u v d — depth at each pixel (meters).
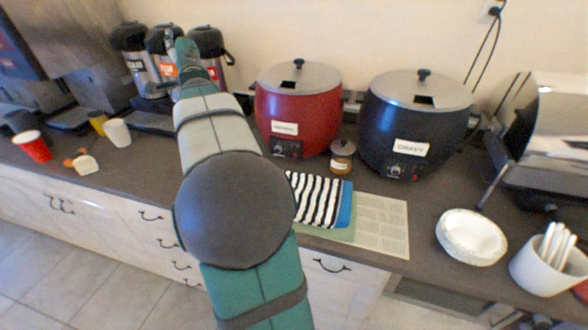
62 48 0.962
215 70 0.981
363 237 0.694
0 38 0.838
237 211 0.165
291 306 0.206
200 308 1.397
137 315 1.374
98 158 0.991
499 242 0.596
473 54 0.871
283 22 0.997
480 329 0.914
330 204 0.730
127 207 0.976
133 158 0.988
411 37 0.896
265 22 1.018
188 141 0.221
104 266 1.596
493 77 0.896
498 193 0.815
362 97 0.841
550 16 0.753
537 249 0.601
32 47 0.878
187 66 0.516
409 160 0.758
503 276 0.606
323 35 0.982
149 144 1.061
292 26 0.996
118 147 1.047
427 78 0.777
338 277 0.812
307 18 0.961
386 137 0.753
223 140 0.222
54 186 1.075
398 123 0.715
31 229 1.826
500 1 0.742
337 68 1.045
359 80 1.048
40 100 1.147
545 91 0.590
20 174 1.110
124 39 0.979
